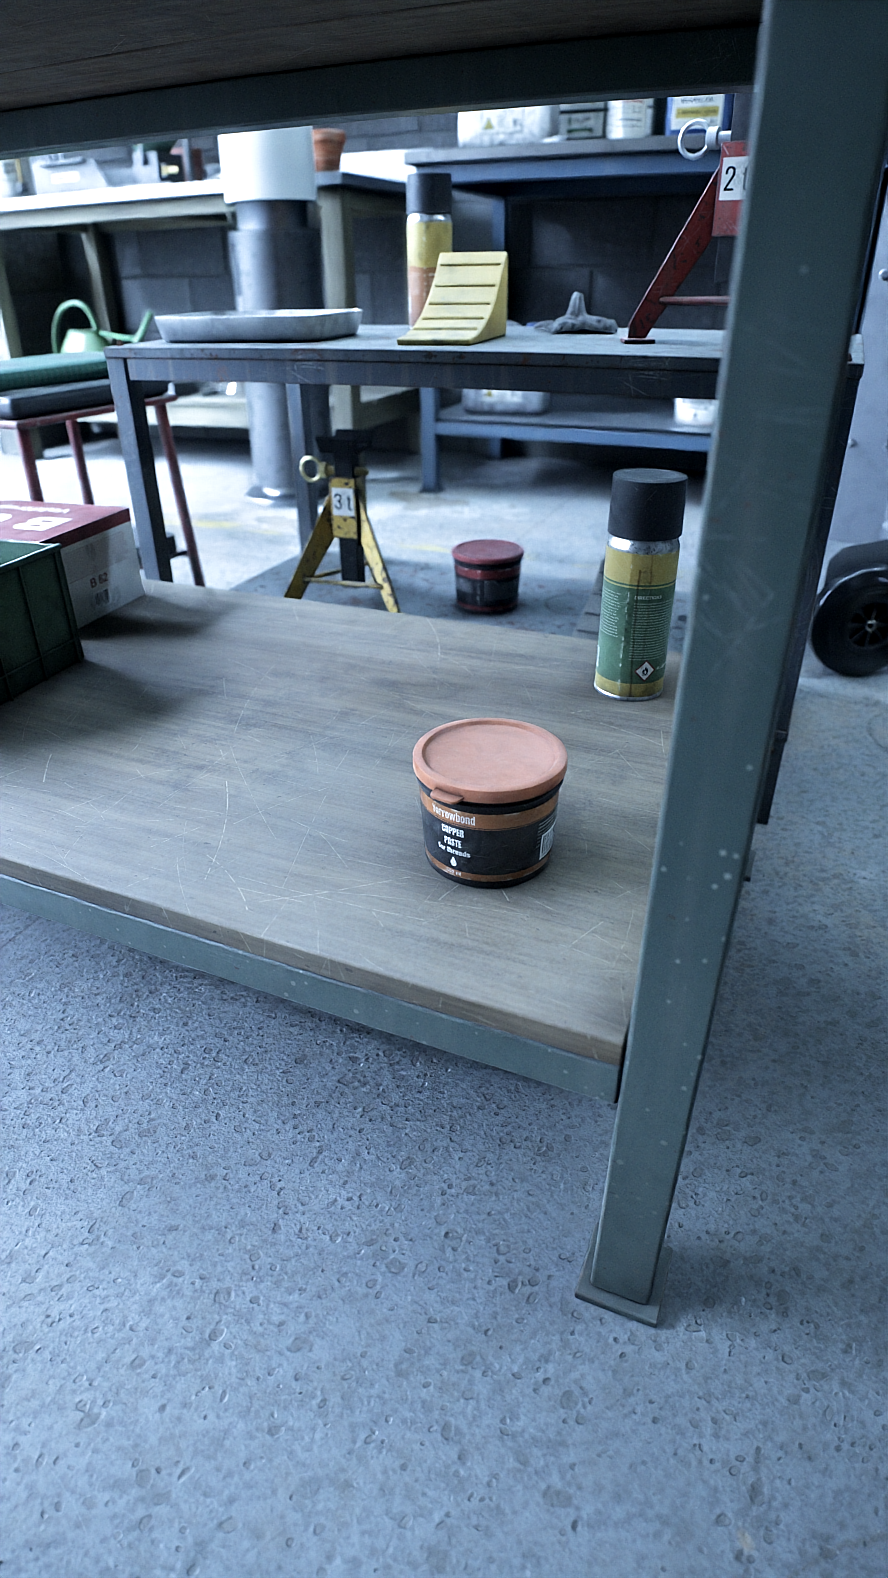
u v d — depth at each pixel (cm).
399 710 80.6
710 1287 58.0
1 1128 69.7
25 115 87.9
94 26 60.6
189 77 77.9
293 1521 46.9
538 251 279.1
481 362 93.4
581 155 206.8
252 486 267.8
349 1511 47.3
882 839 103.3
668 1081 45.6
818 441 28.8
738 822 36.8
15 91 80.1
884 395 154.1
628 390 89.0
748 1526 46.2
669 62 65.2
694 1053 43.9
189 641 96.4
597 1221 62.3
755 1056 75.2
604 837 62.4
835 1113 69.9
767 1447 49.6
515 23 62.9
